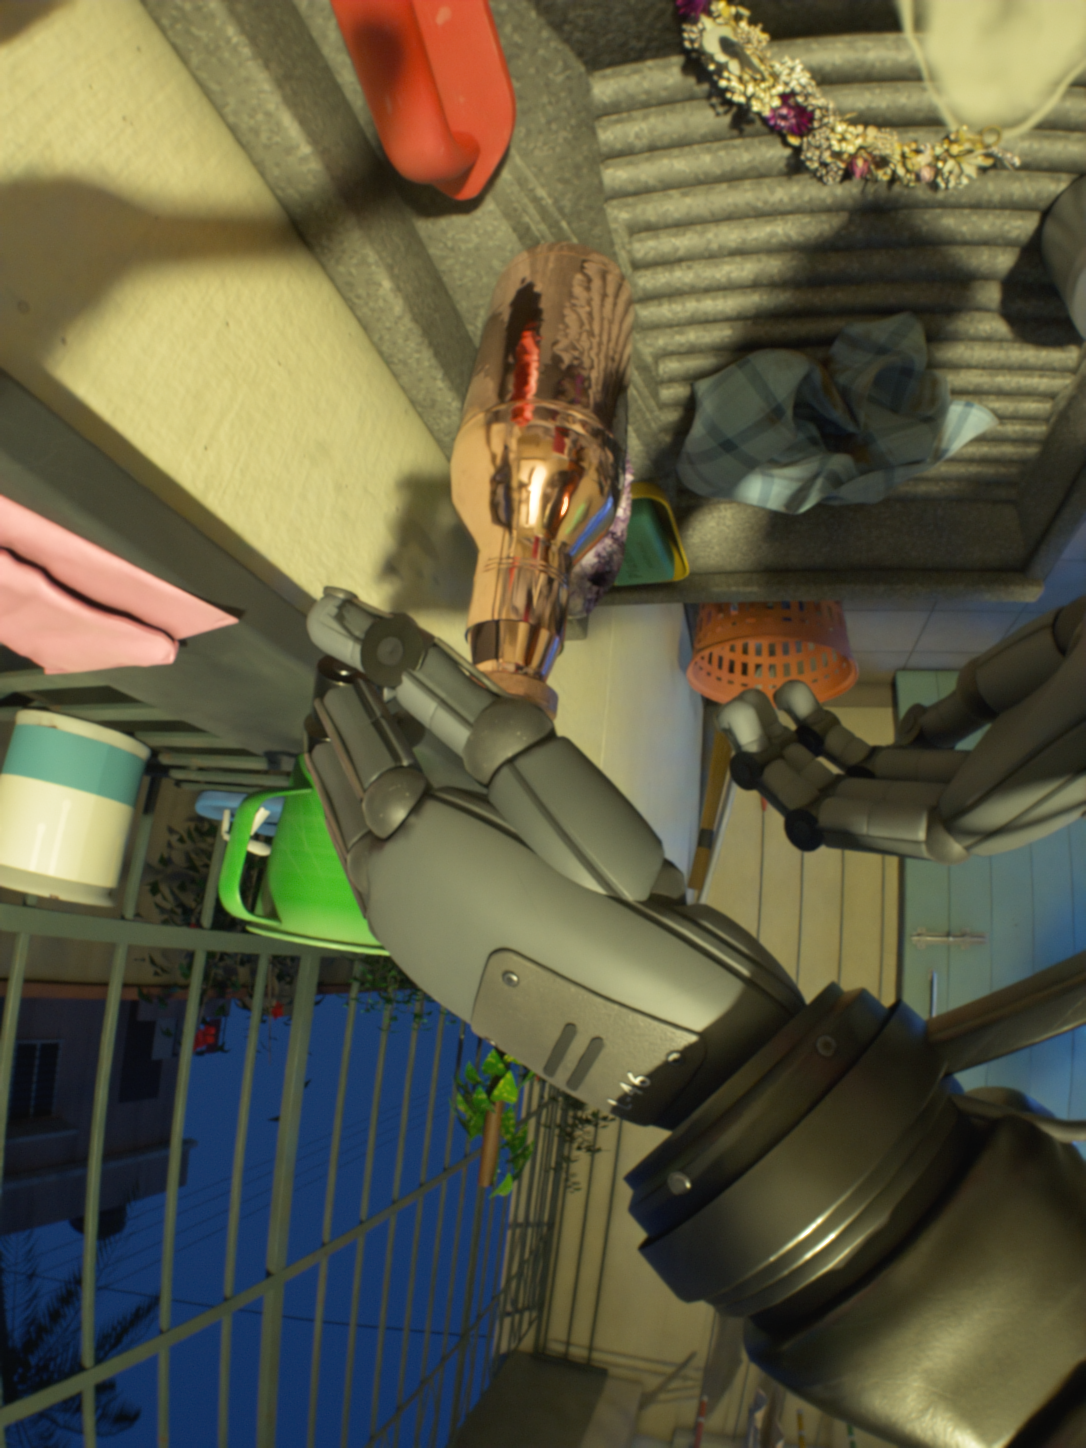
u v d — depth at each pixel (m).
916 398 0.321
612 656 0.881
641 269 0.304
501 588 0.239
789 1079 0.082
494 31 0.170
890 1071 0.079
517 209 0.274
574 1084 0.109
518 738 0.115
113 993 0.550
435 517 0.387
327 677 0.135
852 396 0.326
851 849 0.155
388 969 0.891
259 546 0.243
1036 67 0.151
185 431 0.201
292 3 0.170
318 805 0.370
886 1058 0.080
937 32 0.153
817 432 0.375
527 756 0.113
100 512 0.161
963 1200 0.066
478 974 0.109
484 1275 1.435
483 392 0.256
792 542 0.523
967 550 0.483
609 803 0.111
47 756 0.378
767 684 1.652
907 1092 0.076
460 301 0.335
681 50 0.188
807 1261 0.069
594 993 0.099
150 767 0.606
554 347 0.253
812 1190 0.070
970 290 0.267
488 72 0.184
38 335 0.141
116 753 0.413
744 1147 0.079
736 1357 1.708
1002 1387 0.050
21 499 0.145
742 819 2.363
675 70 0.197
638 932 0.101
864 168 0.212
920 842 0.133
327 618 0.127
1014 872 1.846
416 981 0.125
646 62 0.197
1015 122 0.178
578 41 0.190
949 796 0.125
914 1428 0.052
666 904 0.108
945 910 1.890
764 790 0.170
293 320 0.248
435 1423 1.129
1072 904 1.744
